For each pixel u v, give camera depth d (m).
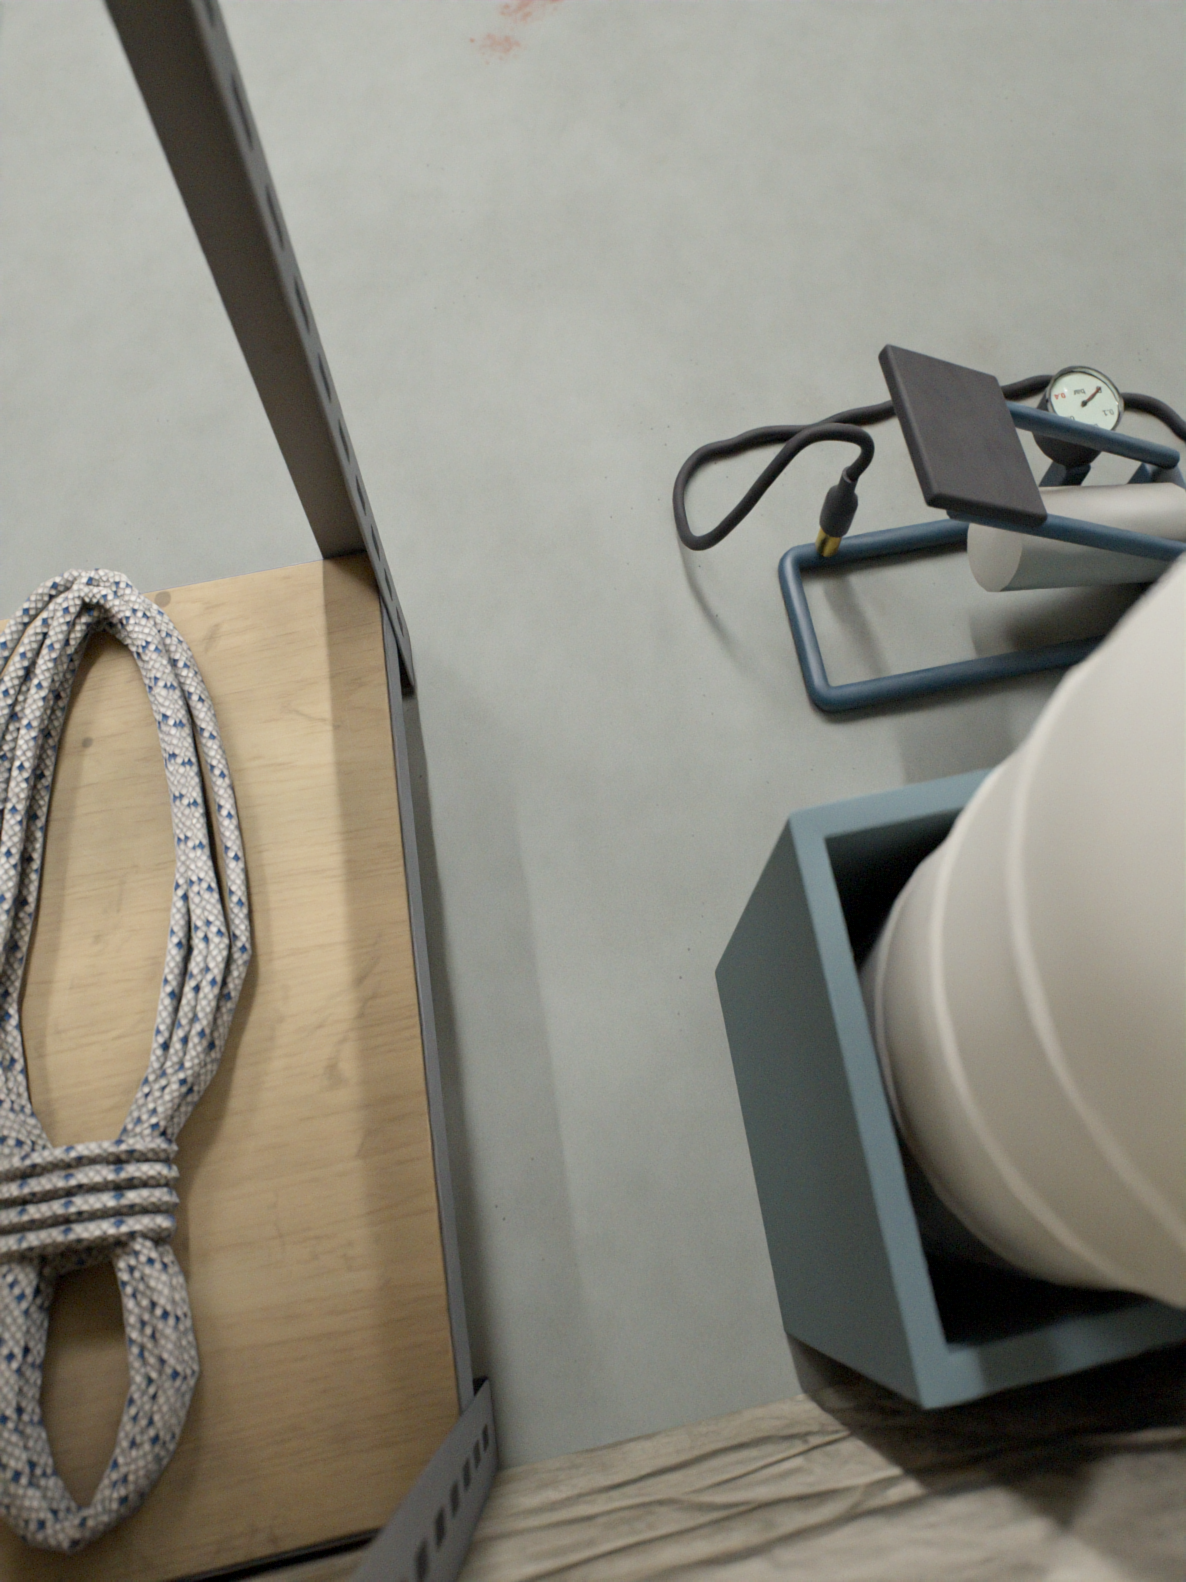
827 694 0.639
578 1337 0.527
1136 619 0.201
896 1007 0.330
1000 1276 0.452
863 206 0.806
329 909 0.501
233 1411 0.426
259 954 0.493
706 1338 0.527
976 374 0.538
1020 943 0.220
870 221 0.801
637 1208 0.549
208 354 0.749
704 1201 0.550
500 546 0.692
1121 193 0.815
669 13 0.886
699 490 0.710
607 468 0.715
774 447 0.723
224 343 0.753
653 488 0.710
